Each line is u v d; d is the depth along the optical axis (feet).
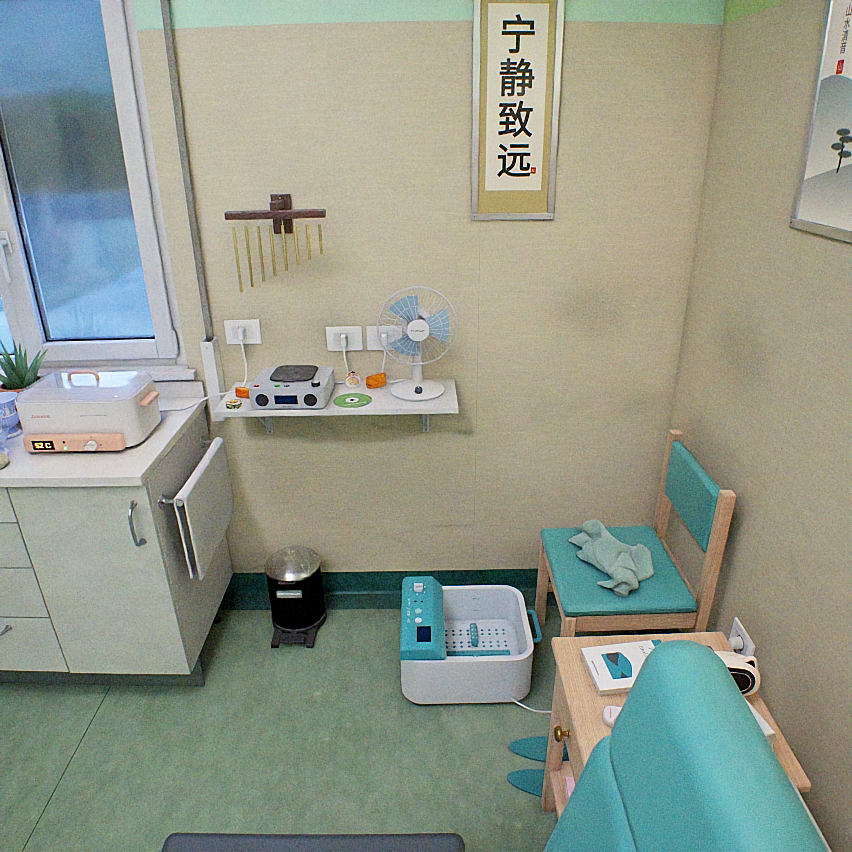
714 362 6.245
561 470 7.719
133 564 5.991
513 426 7.471
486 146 6.206
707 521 5.866
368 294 6.815
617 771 2.161
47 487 5.639
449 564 8.267
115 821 5.475
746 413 5.621
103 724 6.455
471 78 5.968
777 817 1.520
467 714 6.597
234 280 6.733
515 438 7.535
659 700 1.984
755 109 5.276
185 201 6.393
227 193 6.370
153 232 6.589
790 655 4.905
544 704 6.698
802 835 1.481
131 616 6.253
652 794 1.901
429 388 6.715
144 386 6.142
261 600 8.293
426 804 5.666
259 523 7.980
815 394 4.577
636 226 6.550
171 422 6.588
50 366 7.250
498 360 7.136
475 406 7.361
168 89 5.962
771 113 5.028
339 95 6.015
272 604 7.634
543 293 6.832
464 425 7.458
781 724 5.011
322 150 6.218
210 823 5.485
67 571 6.022
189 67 5.887
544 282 6.783
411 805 5.658
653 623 6.166
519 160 6.262
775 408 5.134
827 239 4.376
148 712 6.612
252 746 6.242
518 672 6.509
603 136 6.190
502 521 8.007
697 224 6.544
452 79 5.970
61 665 6.526
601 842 2.279
